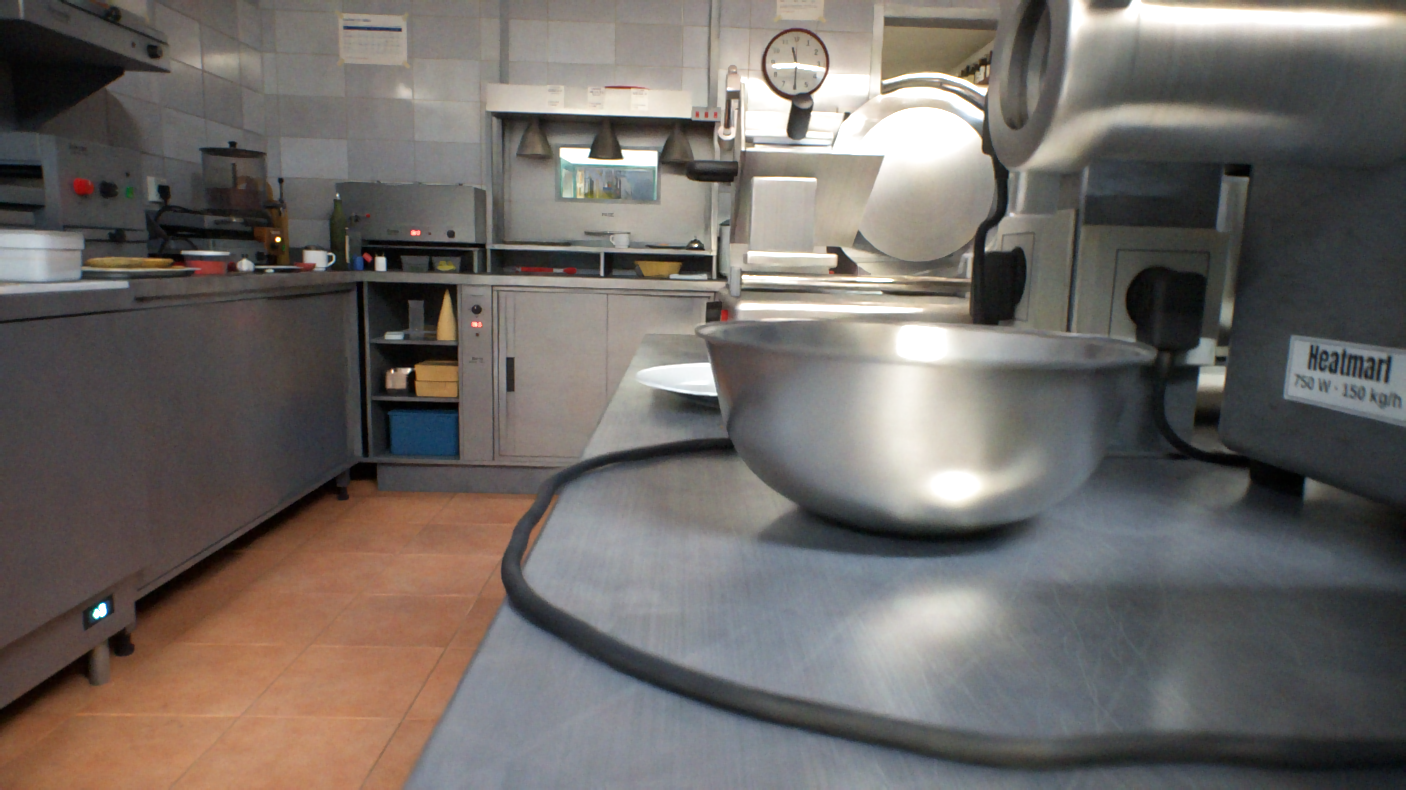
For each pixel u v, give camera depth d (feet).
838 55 12.975
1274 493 1.550
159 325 6.999
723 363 1.208
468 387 11.543
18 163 6.863
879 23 12.896
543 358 11.515
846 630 0.918
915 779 0.655
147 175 10.140
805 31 12.779
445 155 13.050
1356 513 1.435
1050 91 1.161
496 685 0.778
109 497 6.058
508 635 0.881
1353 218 1.339
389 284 12.140
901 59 27.928
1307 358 1.427
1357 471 1.318
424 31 12.771
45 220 6.929
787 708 0.719
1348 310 1.344
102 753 5.605
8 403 5.128
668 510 1.333
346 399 11.134
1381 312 1.281
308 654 7.052
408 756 5.675
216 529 7.940
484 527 10.441
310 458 10.093
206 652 7.033
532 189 13.064
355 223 11.907
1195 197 1.800
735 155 3.353
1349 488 1.344
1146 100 1.164
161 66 8.171
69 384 5.634
